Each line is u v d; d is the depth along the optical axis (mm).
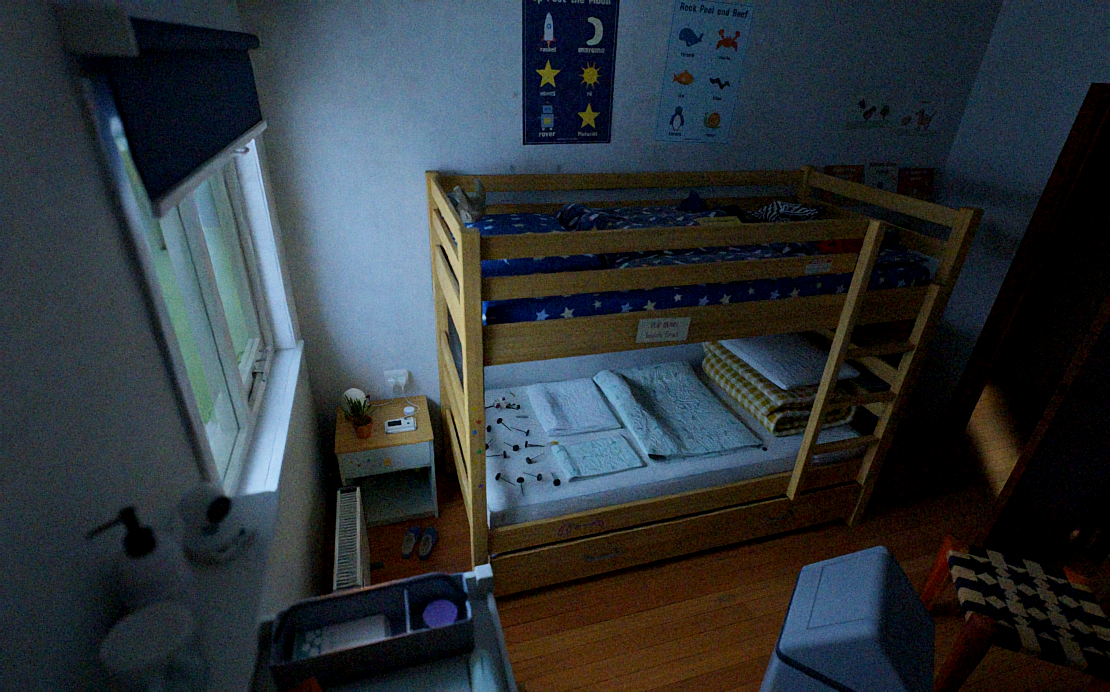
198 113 1219
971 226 2152
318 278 2499
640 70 2491
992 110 2968
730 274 1942
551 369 3093
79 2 833
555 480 2284
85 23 772
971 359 3202
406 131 2328
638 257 1996
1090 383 2086
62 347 692
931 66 2914
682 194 2834
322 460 2832
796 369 2590
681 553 2589
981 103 3017
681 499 2418
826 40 2681
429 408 2979
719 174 2782
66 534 658
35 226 665
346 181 2349
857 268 2085
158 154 960
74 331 722
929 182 3228
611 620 2347
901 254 2328
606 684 2106
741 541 2765
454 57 2254
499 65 2316
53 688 605
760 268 1968
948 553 2210
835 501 2760
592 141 2572
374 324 2674
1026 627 1907
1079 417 2177
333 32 2099
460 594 1227
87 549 697
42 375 646
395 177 2398
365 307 2623
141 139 895
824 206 2843
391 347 2754
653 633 2302
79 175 778
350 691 1127
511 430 2632
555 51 2352
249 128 1738
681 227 1807
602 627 2317
